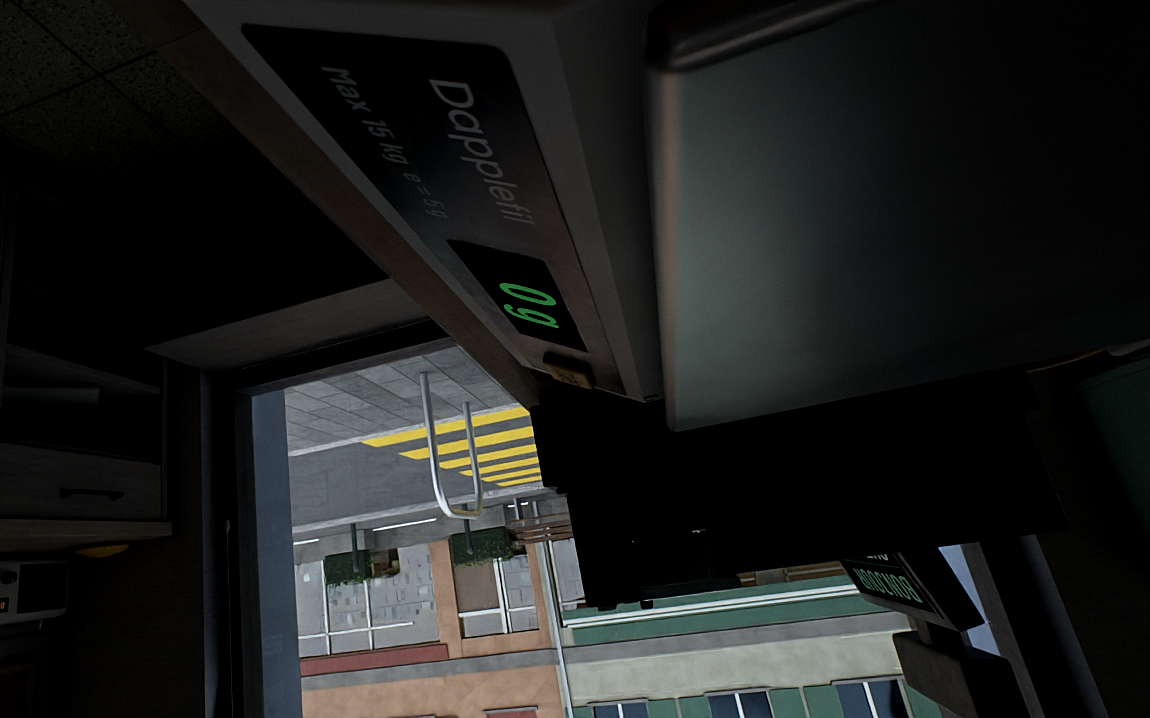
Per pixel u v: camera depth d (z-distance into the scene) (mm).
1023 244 143
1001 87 85
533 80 101
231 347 1492
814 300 160
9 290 1208
